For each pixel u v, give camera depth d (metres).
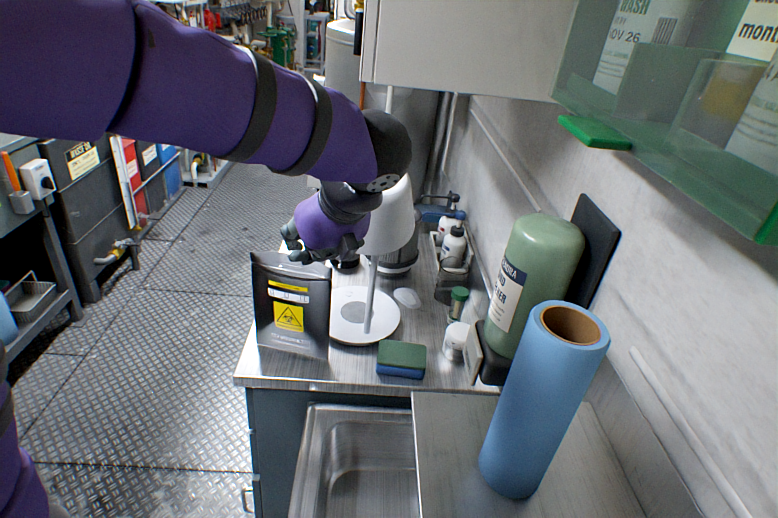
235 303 2.326
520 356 0.364
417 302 1.043
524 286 0.563
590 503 0.431
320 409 0.818
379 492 0.820
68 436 1.610
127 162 2.551
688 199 0.409
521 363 0.362
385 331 0.924
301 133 0.306
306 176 3.834
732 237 0.358
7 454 0.270
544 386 0.348
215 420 1.727
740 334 0.343
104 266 2.264
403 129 0.400
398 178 0.405
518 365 0.367
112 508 1.419
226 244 2.796
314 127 0.311
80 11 0.199
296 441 0.915
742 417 0.335
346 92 1.484
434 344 0.928
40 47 0.188
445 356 0.902
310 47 8.264
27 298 1.941
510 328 0.600
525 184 0.825
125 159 2.527
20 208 1.598
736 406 0.341
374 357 0.879
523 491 0.418
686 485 0.384
